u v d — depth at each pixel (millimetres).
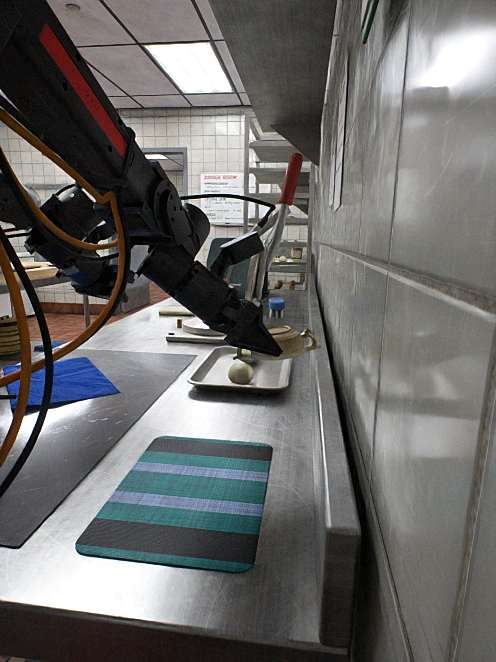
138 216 433
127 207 412
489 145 117
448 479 137
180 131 5044
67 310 5740
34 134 261
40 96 303
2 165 253
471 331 124
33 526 375
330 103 1147
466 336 127
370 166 344
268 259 1051
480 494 113
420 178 188
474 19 132
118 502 411
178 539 362
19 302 252
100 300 5652
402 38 239
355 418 368
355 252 422
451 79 151
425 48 189
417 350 181
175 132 5054
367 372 313
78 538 361
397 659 191
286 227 5126
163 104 4883
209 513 397
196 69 3870
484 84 122
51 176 5370
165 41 3301
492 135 115
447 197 150
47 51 285
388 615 212
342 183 622
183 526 378
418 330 181
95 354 918
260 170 2232
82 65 317
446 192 152
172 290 515
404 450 195
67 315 5649
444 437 143
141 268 480
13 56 275
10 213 575
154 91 4450
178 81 4177
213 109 4942
